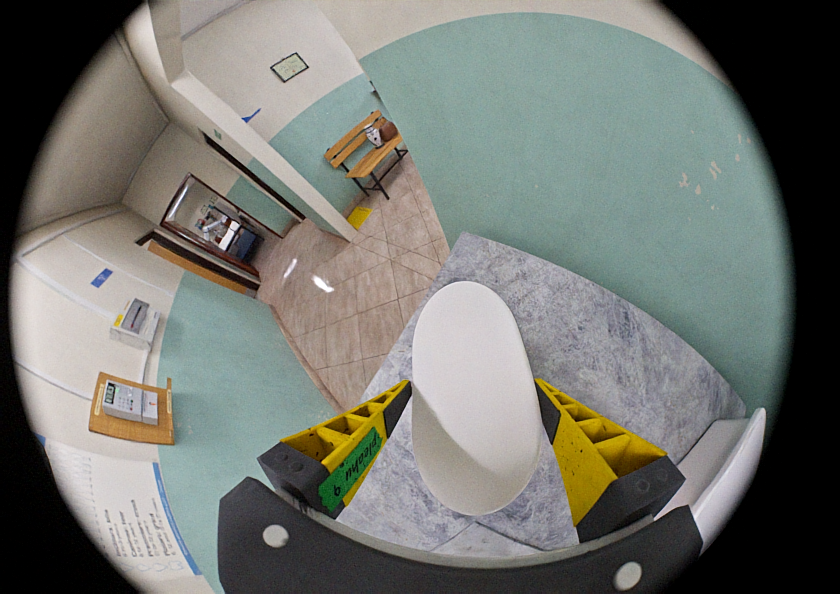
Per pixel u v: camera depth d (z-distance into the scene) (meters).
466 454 0.077
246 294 2.606
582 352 0.264
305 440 0.057
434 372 0.117
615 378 0.210
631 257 0.211
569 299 0.306
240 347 1.143
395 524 0.266
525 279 0.362
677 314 0.149
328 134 1.493
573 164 0.184
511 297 0.364
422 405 0.107
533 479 0.214
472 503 0.057
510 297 0.365
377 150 1.765
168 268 0.975
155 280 0.735
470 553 0.166
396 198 1.961
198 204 4.384
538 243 0.412
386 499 0.304
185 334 0.749
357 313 1.625
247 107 0.781
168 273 0.939
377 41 0.129
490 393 0.091
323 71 0.975
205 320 1.025
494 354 0.103
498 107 0.181
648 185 0.097
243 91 0.648
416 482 0.301
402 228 1.750
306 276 2.168
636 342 0.204
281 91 0.884
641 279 0.216
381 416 0.079
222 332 1.101
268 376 1.121
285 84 0.856
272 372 1.194
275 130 1.105
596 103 0.076
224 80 0.445
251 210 2.298
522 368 0.089
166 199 1.121
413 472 0.314
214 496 0.228
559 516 0.143
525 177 0.276
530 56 0.077
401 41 0.123
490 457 0.070
